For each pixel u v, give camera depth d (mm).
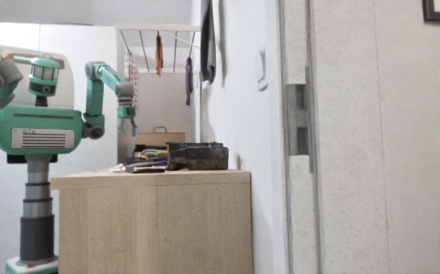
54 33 2416
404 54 994
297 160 584
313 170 586
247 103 900
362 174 586
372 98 599
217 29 1413
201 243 843
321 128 581
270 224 710
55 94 1907
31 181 1845
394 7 1001
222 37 1289
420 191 969
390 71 984
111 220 817
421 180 972
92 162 2387
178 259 832
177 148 1013
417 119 985
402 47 995
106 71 1769
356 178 583
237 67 1022
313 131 592
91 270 803
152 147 2090
